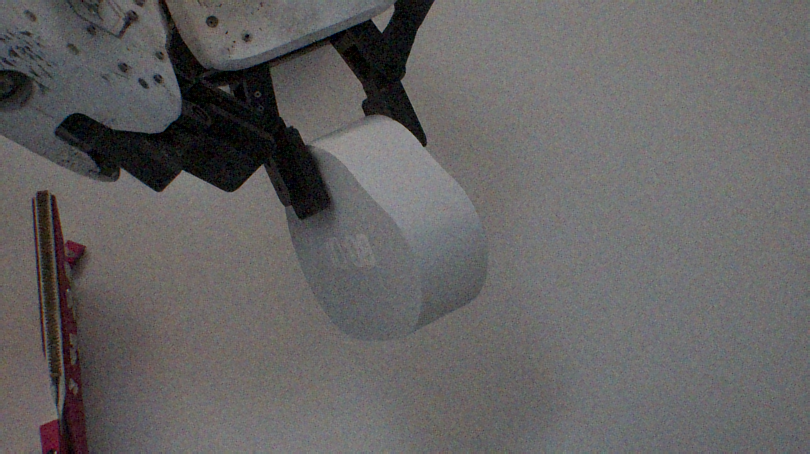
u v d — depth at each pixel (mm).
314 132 1375
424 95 1396
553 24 1440
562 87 1399
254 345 1257
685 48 1422
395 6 1034
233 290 1286
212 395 1233
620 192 1335
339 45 1024
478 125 1377
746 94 1392
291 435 1213
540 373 1240
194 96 940
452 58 1419
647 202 1329
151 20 913
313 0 986
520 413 1221
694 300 1275
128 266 1301
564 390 1231
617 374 1238
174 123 908
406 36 1019
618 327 1262
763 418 1215
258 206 1332
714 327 1261
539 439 1208
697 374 1237
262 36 976
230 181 946
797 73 1404
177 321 1271
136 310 1277
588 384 1234
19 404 1231
